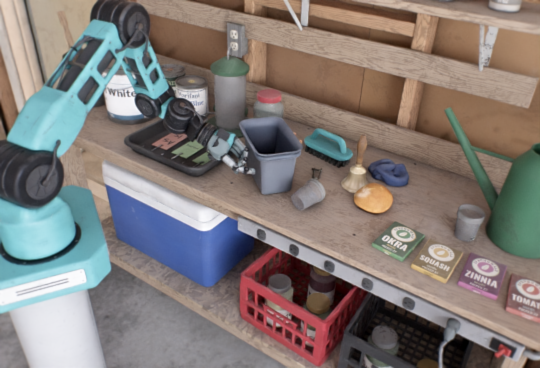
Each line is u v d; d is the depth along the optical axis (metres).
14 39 2.564
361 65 1.464
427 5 1.087
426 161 1.481
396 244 1.143
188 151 1.481
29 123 0.938
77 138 1.551
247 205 1.270
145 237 1.855
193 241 1.681
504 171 1.358
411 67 1.380
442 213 1.276
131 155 1.459
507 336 0.965
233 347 1.927
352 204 1.293
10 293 0.964
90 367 1.221
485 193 1.213
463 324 1.058
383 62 1.420
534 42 1.276
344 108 1.695
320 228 1.201
